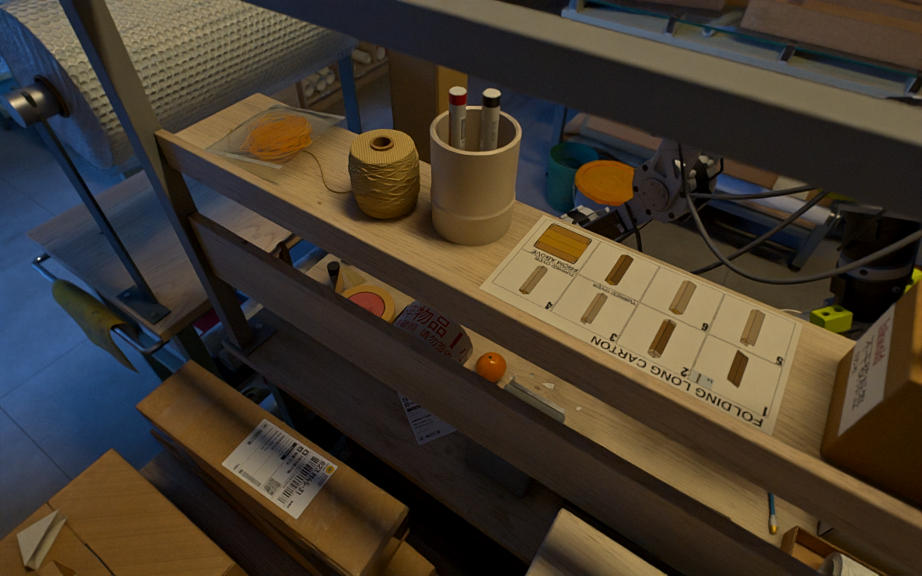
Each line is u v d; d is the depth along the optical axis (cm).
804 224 200.9
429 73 77.5
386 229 53.7
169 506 77.0
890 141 19.1
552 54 24.6
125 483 79.2
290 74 88.8
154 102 68.3
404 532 67.6
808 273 210.3
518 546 68.8
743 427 35.7
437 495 73.6
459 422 58.6
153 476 93.7
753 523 71.2
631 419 81.6
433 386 56.8
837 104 20.4
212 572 71.1
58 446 156.2
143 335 128.1
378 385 85.1
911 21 153.3
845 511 34.1
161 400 72.5
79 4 49.0
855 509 33.5
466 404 54.8
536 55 25.1
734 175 181.0
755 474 36.9
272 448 67.9
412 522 120.7
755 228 228.8
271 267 62.5
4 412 163.5
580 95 25.0
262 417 71.0
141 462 153.2
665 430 39.6
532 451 52.7
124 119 58.0
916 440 32.5
